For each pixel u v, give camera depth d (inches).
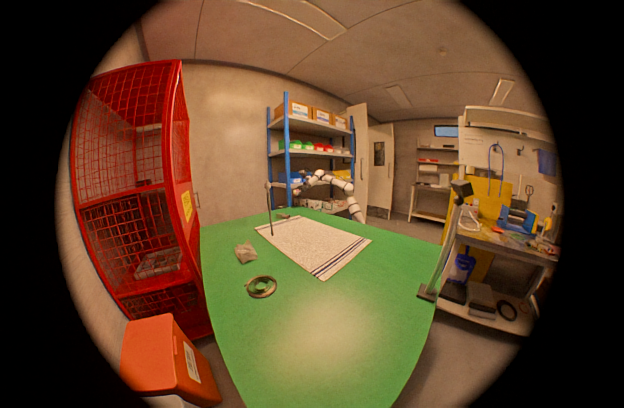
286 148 50.05
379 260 19.87
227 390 12.59
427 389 8.82
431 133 92.93
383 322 10.02
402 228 96.55
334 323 10.78
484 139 20.36
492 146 18.78
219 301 12.47
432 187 84.16
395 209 138.34
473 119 21.10
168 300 25.30
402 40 24.63
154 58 16.20
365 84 63.27
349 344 8.50
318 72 55.26
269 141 61.07
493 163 19.79
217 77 38.99
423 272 15.43
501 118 12.43
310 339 9.27
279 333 9.78
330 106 81.97
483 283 24.76
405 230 92.72
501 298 14.69
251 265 19.72
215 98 41.96
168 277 19.19
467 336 15.78
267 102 56.79
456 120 71.05
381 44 30.12
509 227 15.56
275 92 57.67
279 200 72.53
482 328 14.55
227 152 51.67
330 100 80.93
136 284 13.99
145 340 7.69
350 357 7.32
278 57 41.89
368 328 9.74
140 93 12.21
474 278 27.71
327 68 51.57
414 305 10.93
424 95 58.82
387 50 32.62
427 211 108.37
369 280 16.06
